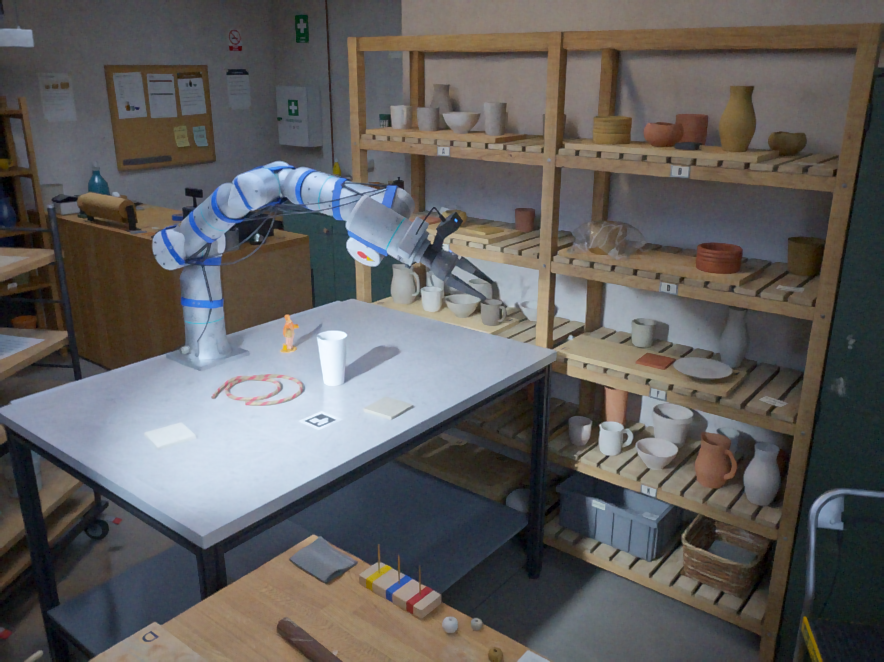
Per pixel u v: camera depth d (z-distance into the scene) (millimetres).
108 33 5146
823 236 2415
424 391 2285
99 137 5240
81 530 2924
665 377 2454
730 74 2467
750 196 2522
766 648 2450
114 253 4401
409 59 3249
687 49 2497
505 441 2921
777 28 1998
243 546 2464
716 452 2477
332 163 6053
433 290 3143
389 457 2030
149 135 5504
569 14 2755
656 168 2286
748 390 2400
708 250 2297
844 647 1643
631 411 3004
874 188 1853
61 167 5083
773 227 2502
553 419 3010
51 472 3014
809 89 2336
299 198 2110
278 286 4129
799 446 2223
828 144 2342
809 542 1809
